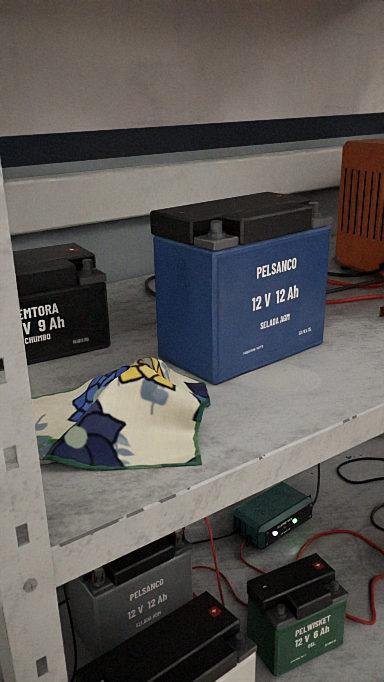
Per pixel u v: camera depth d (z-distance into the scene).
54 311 0.608
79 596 0.831
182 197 0.858
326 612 0.816
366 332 0.678
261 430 0.492
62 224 0.769
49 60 0.736
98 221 0.797
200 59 0.850
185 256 0.548
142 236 0.881
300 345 0.624
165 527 0.421
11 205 0.726
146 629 0.697
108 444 0.461
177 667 0.650
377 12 1.009
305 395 0.545
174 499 0.418
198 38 0.839
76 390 0.555
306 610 0.794
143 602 0.837
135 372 0.479
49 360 0.625
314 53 0.960
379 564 1.002
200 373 0.575
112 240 0.855
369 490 1.183
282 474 0.477
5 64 0.709
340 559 1.014
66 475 0.440
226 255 0.526
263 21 0.890
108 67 0.779
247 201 0.604
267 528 1.019
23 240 0.783
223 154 0.918
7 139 0.735
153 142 0.846
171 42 0.818
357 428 0.516
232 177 0.897
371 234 0.835
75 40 0.746
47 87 0.744
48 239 0.801
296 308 0.604
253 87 0.914
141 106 0.821
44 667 0.836
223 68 0.875
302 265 0.592
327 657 0.842
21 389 0.325
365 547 1.039
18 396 0.325
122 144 0.821
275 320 0.589
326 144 1.031
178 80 0.841
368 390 0.552
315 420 0.505
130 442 0.469
